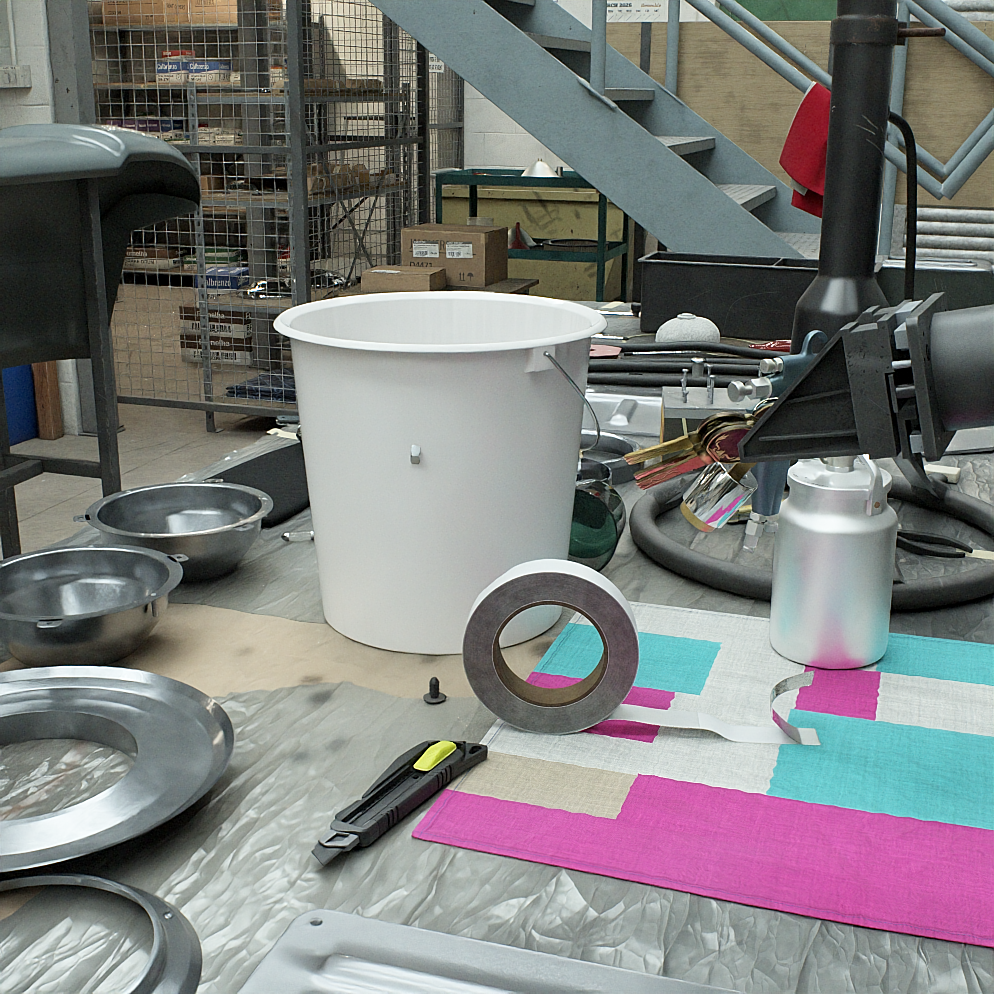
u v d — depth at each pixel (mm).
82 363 4847
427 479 1023
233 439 4882
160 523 1329
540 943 716
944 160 4973
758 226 4070
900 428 665
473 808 849
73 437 4901
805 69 4979
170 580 1076
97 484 4319
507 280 5032
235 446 4787
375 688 1024
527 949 711
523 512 1057
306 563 1291
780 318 2435
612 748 927
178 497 1337
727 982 685
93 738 932
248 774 892
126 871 779
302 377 1060
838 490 1011
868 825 830
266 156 5775
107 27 8197
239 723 965
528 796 864
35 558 1132
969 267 2471
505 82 4196
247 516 1319
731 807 851
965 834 819
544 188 7931
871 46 1192
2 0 4508
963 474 1604
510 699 940
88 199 2614
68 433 4935
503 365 1000
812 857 795
